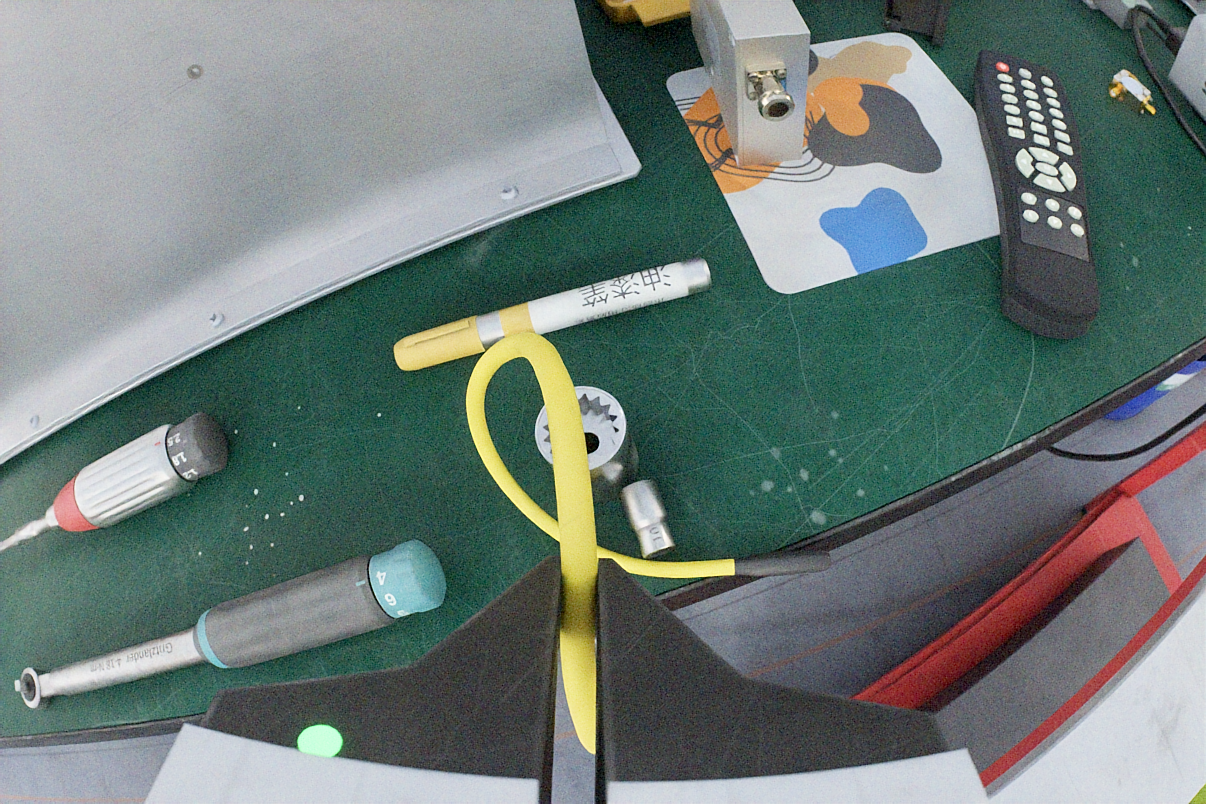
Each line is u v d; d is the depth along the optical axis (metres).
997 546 0.955
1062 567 0.787
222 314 0.330
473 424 0.234
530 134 0.315
